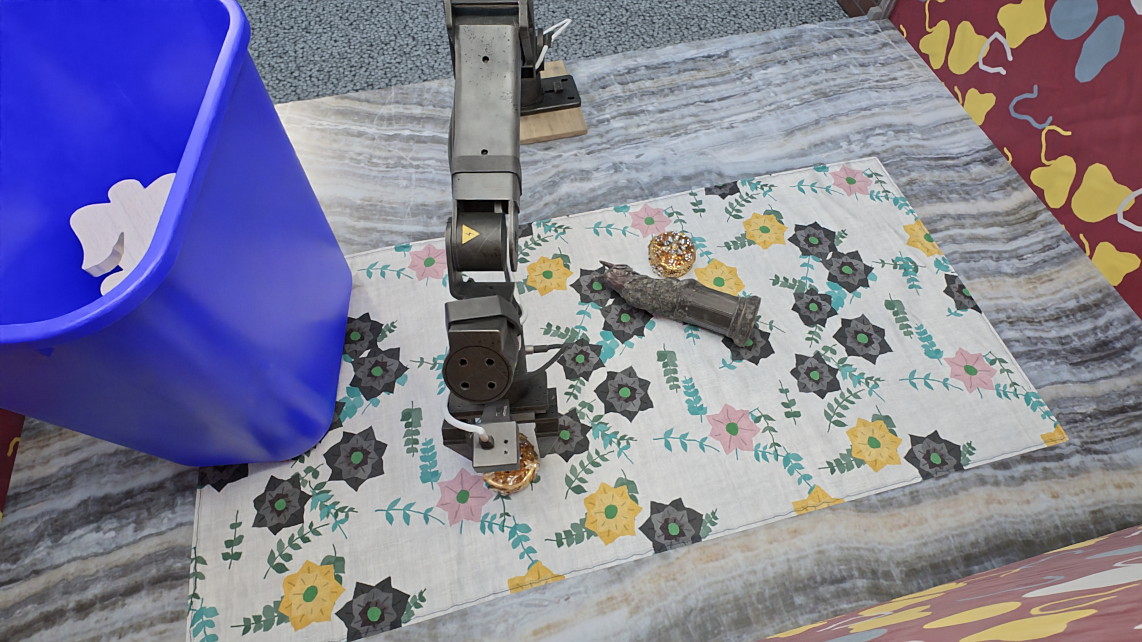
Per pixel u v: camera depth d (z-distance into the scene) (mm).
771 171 914
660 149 935
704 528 644
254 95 508
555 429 588
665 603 606
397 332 761
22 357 369
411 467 673
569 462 678
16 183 521
